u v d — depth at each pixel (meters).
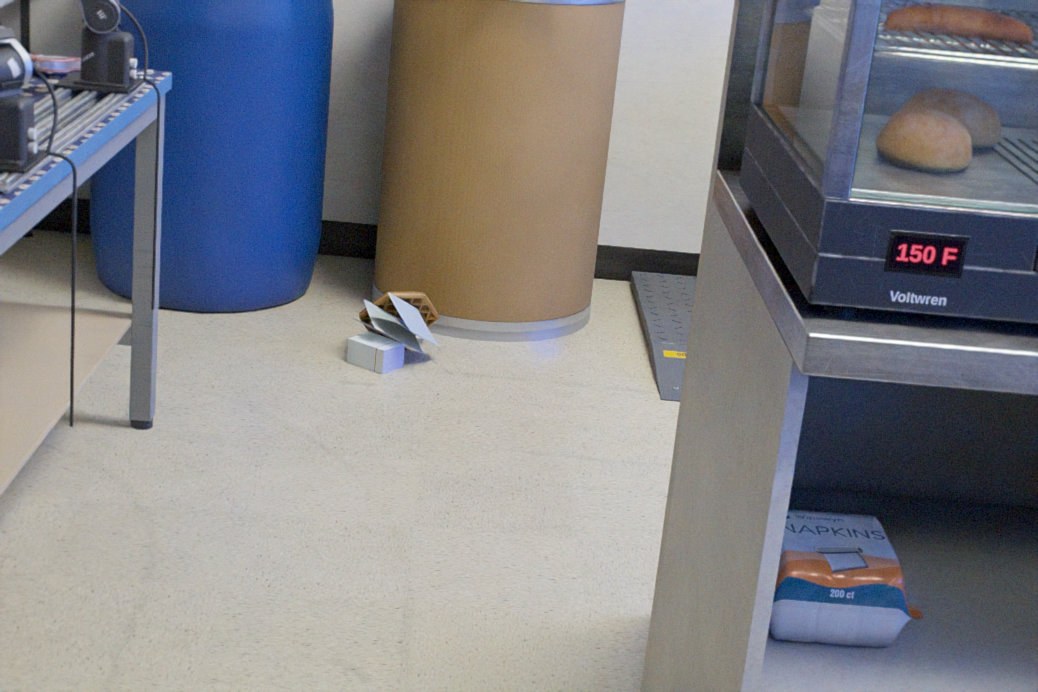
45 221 4.750
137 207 3.340
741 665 1.711
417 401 3.793
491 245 4.151
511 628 2.848
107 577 2.880
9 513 3.073
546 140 4.093
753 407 1.765
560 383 3.991
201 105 4.021
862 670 1.830
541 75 4.032
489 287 4.185
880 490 2.294
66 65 3.146
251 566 2.969
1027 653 1.903
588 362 4.150
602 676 2.727
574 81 4.078
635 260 4.815
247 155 4.090
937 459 2.280
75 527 3.045
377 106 4.665
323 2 4.154
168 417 3.568
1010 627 1.960
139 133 3.293
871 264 1.559
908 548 2.138
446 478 3.408
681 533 2.177
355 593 2.911
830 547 1.865
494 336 4.226
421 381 3.915
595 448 3.633
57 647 2.650
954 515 2.251
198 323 4.145
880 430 2.266
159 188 3.347
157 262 3.397
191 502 3.189
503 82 4.023
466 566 3.048
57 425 3.471
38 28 4.582
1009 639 1.931
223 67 3.999
